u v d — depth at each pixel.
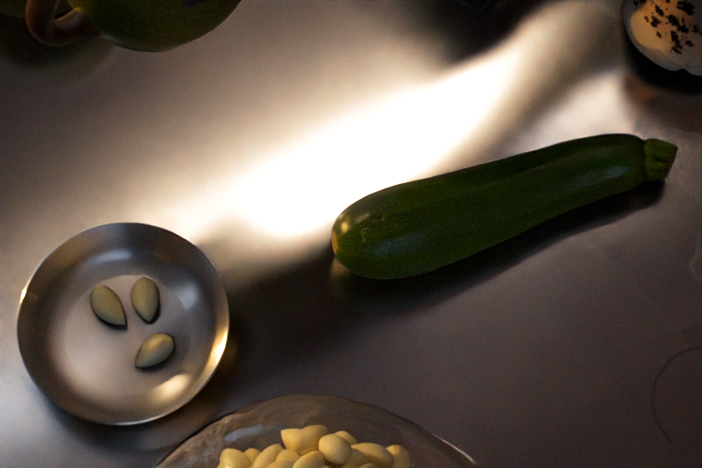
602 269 1.111
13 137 1.138
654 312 1.102
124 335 1.088
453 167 1.133
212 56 1.157
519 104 1.147
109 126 1.140
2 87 1.149
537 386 1.086
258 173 1.131
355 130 1.141
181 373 1.079
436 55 1.158
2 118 1.142
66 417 1.078
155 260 1.100
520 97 1.149
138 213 1.121
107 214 1.121
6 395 1.082
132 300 1.086
